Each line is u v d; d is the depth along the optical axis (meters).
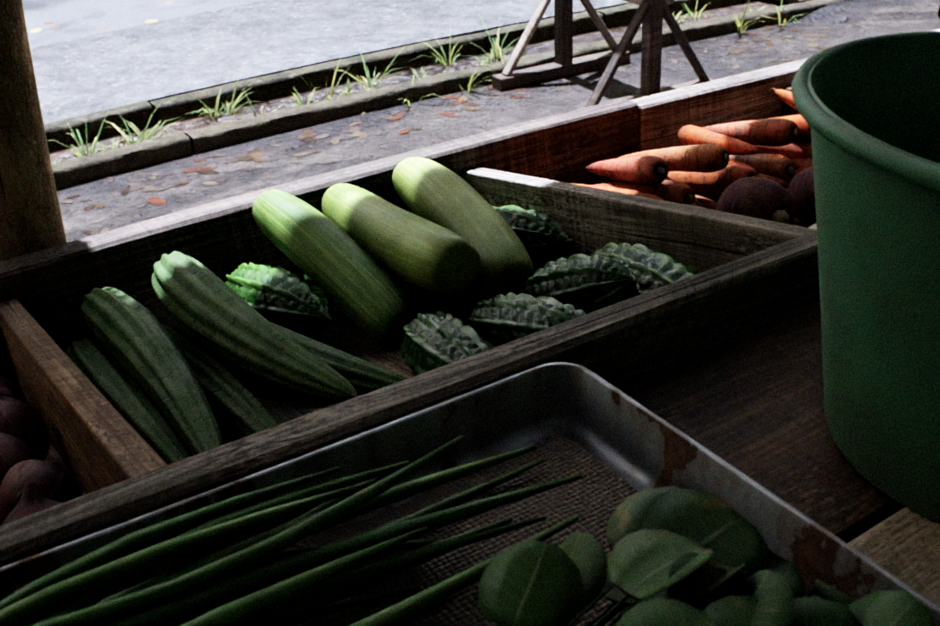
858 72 0.466
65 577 0.335
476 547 0.386
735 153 1.102
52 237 0.912
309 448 0.427
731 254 0.790
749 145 1.084
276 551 0.341
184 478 0.406
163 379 0.725
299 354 0.720
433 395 0.454
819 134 0.398
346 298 0.853
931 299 0.362
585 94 3.803
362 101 3.685
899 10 4.821
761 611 0.279
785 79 1.288
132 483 0.404
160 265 0.872
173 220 0.937
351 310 0.852
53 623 0.309
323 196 0.988
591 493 0.410
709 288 0.527
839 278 0.409
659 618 0.274
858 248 0.387
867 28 4.576
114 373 0.772
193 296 0.801
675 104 1.202
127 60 4.202
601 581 0.313
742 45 4.339
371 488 0.361
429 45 4.161
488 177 1.041
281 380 0.721
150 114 3.656
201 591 0.328
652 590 0.288
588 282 0.760
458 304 0.946
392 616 0.328
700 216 0.808
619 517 0.331
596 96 3.510
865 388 0.413
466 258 0.828
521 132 1.101
